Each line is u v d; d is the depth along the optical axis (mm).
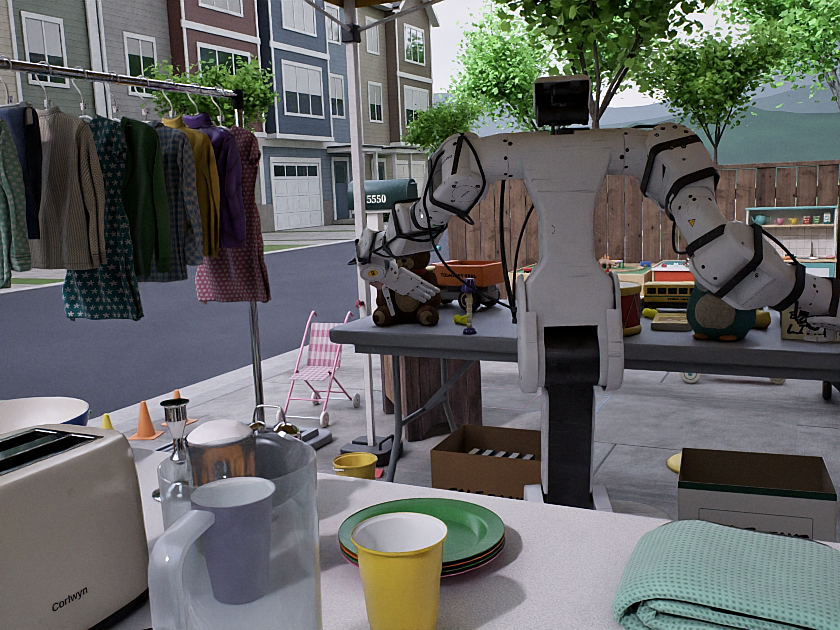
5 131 1694
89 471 816
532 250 7410
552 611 846
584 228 1760
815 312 1688
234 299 2573
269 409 4514
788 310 2193
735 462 2636
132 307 2035
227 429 993
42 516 765
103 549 831
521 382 1788
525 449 2966
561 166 1758
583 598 869
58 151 1915
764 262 1560
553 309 1771
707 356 2118
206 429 993
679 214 1659
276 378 5262
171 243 2238
